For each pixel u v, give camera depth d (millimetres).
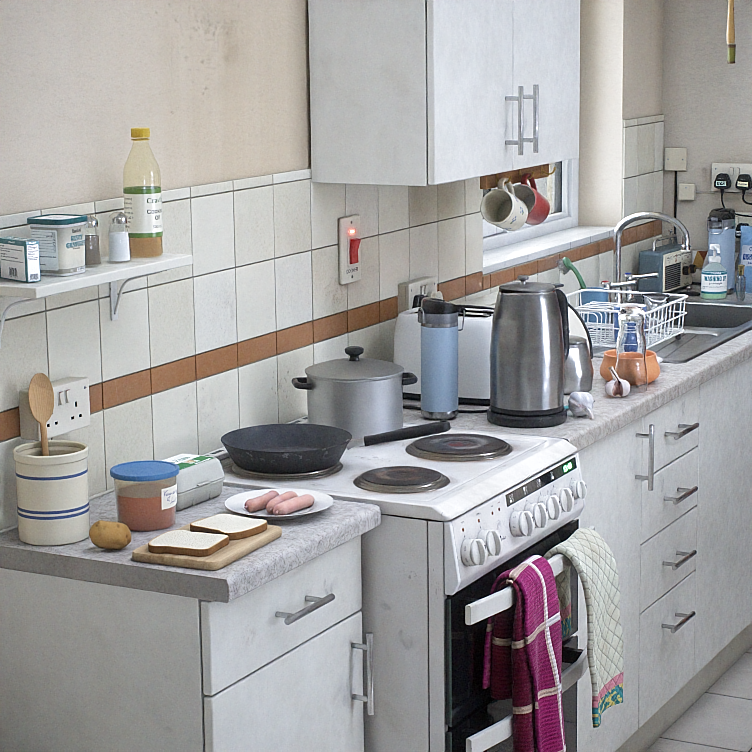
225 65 3711
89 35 3319
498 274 4913
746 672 5193
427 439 3801
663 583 4506
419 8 3838
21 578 3109
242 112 3779
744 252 5782
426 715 3397
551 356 3936
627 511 4246
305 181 4002
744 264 5777
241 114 3776
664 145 5957
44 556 3075
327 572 3271
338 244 4152
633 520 4286
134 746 3058
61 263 3125
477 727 3480
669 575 4541
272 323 3927
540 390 3937
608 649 3734
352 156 3967
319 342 4109
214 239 3708
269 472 3539
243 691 3052
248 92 3793
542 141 4364
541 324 3917
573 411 4035
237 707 3040
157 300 3550
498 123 4142
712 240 5729
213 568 2959
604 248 5567
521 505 3571
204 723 2986
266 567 3012
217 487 3405
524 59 4239
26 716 3155
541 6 4300
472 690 3448
